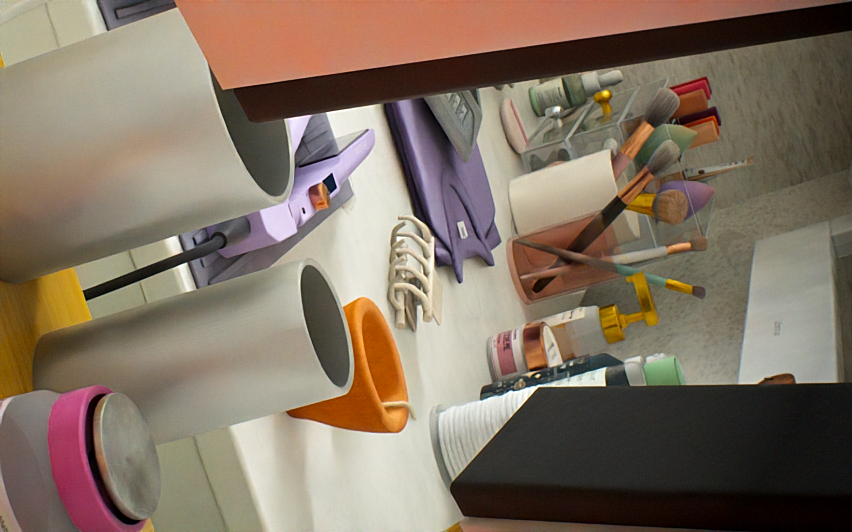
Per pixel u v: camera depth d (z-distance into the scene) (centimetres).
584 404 8.9
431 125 154.8
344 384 75.2
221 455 98.6
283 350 72.6
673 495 7.9
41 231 73.6
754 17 6.3
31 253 74.5
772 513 7.5
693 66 237.4
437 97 150.8
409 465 125.1
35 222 73.4
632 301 202.2
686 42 6.5
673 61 238.0
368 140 124.7
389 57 7.4
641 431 8.5
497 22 6.9
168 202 72.4
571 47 6.9
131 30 73.6
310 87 7.9
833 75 233.0
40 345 77.0
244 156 78.0
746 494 7.6
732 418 8.2
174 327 74.4
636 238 178.0
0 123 73.4
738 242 213.5
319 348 77.3
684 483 7.9
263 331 72.9
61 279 81.2
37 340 77.4
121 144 71.6
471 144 156.4
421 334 137.2
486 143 177.5
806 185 233.4
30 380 75.8
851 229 177.3
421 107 153.1
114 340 75.3
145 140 71.3
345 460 113.4
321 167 117.5
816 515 7.4
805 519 7.4
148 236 74.3
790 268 169.7
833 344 139.7
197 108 70.7
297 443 106.6
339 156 117.9
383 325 107.8
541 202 177.6
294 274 73.6
